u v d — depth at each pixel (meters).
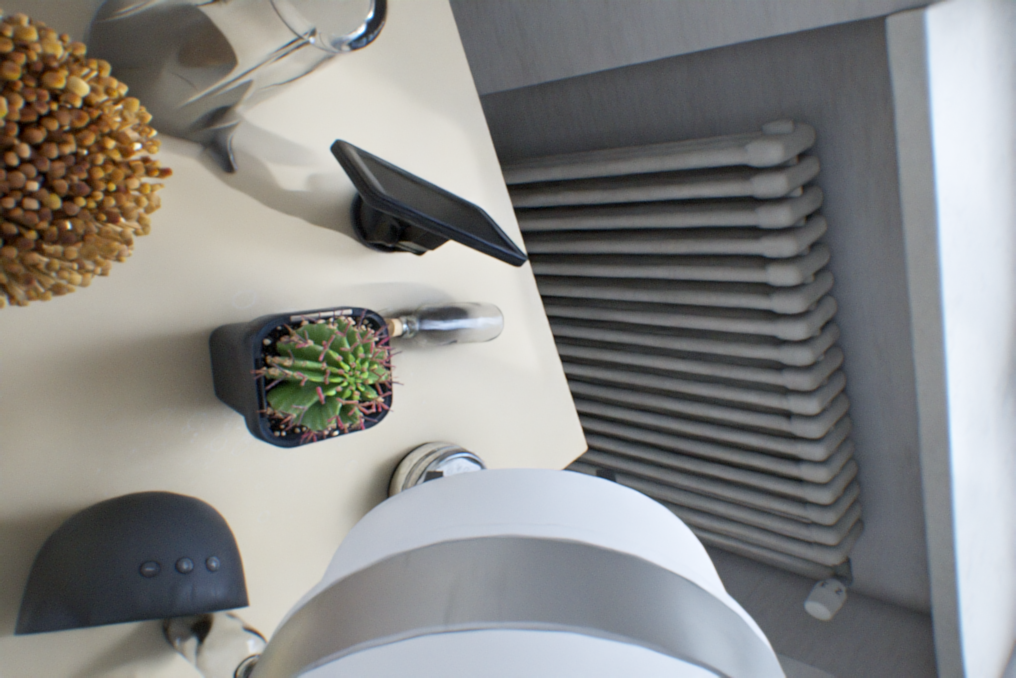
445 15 0.580
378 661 0.077
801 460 1.099
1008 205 0.883
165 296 0.459
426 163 0.583
